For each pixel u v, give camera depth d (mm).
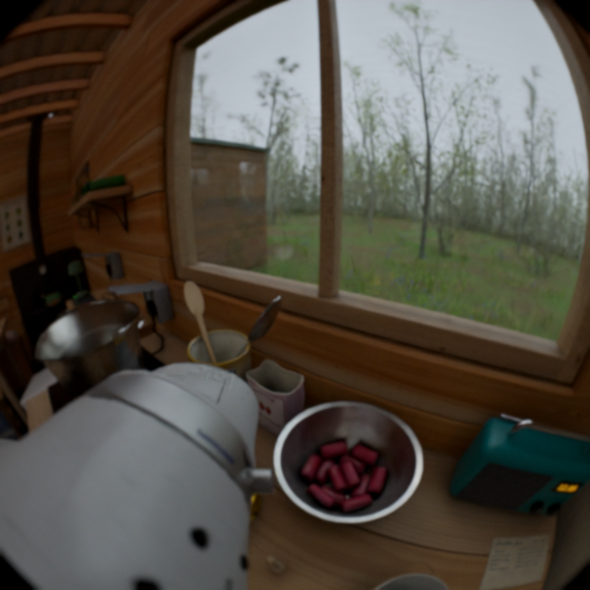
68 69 569
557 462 144
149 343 722
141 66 474
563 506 132
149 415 53
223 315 581
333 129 334
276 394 383
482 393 299
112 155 733
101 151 814
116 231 878
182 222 637
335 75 295
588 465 100
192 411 66
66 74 609
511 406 272
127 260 873
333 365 445
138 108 540
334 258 423
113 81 616
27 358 1382
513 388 265
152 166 569
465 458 276
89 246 1343
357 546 225
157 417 55
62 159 1451
